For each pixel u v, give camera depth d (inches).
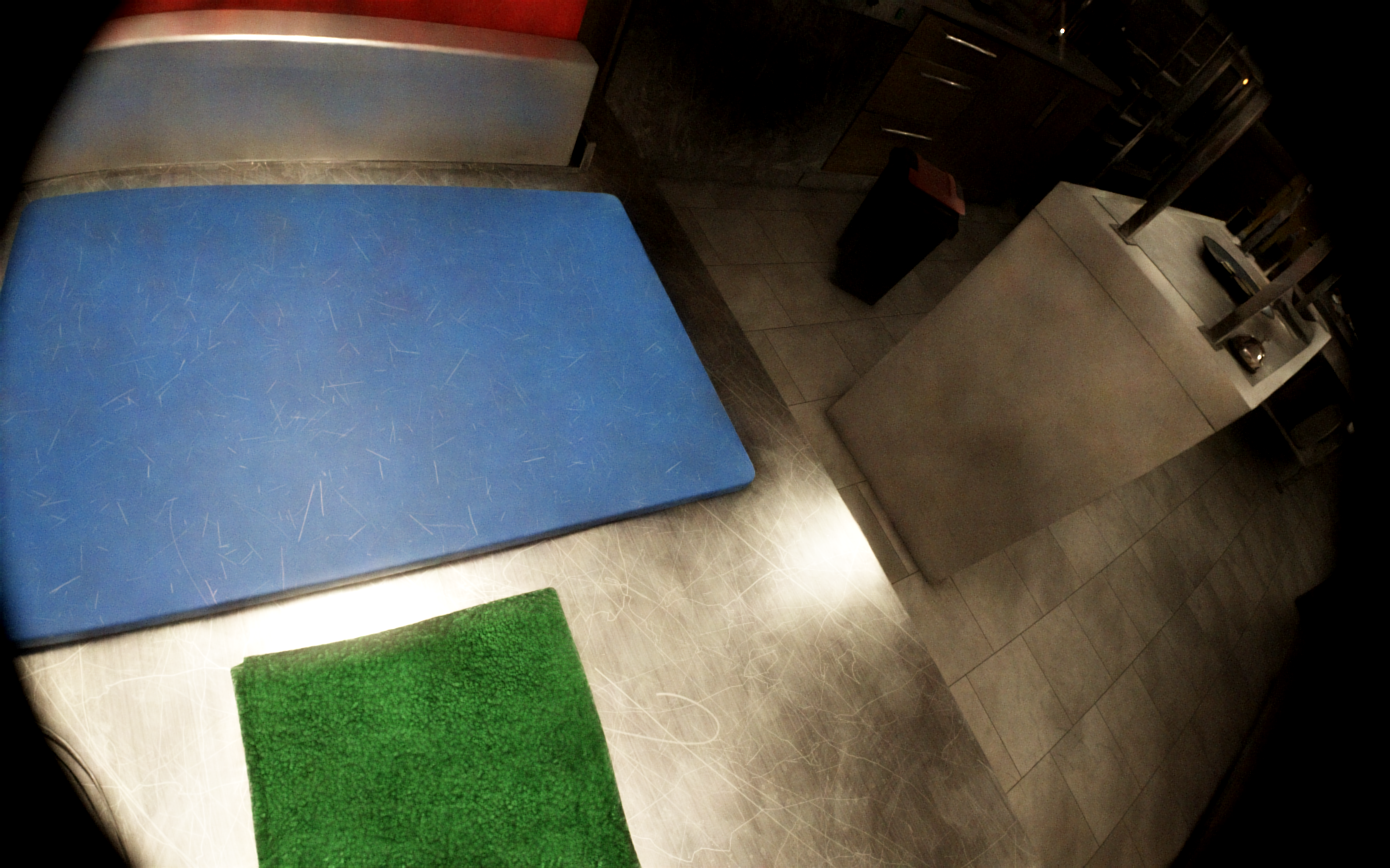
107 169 14.27
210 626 10.38
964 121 103.00
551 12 18.08
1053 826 55.16
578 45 18.93
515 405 14.99
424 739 10.39
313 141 16.64
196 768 9.11
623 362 17.13
